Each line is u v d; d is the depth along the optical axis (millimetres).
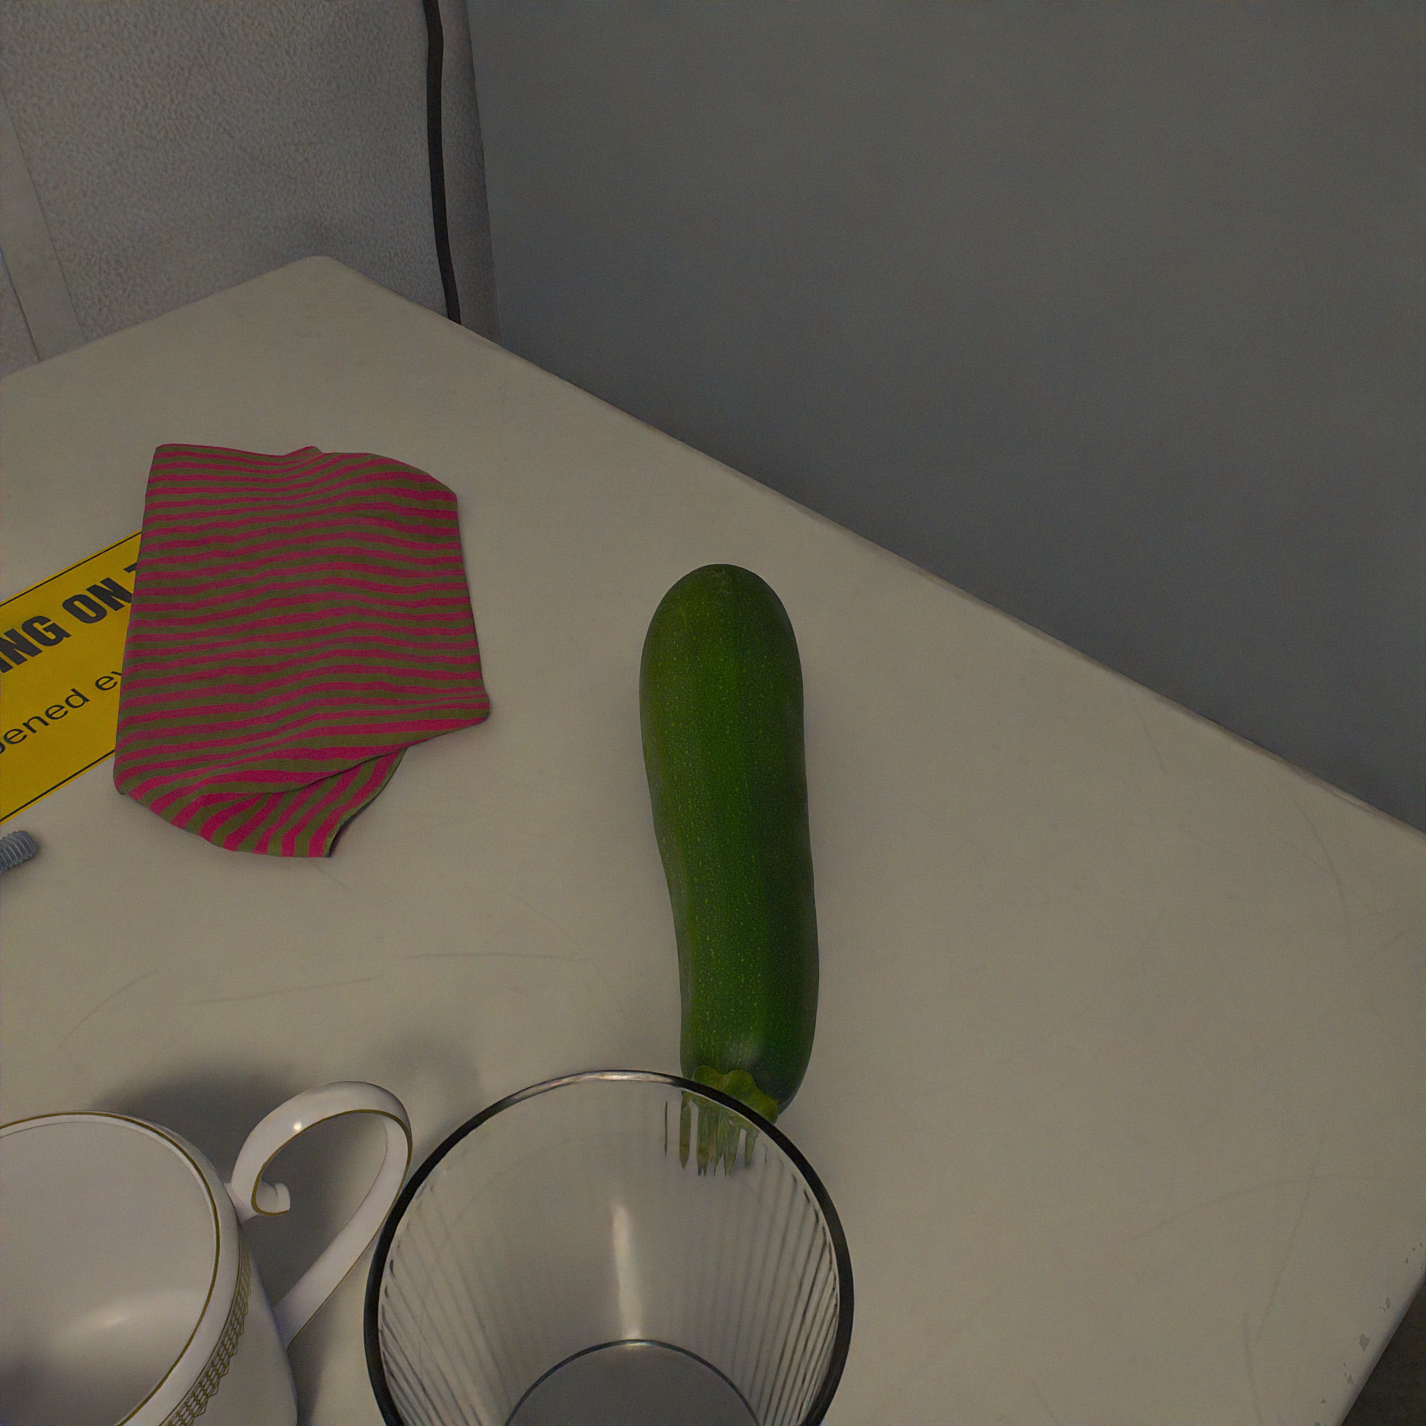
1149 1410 316
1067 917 416
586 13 699
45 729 467
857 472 734
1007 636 507
